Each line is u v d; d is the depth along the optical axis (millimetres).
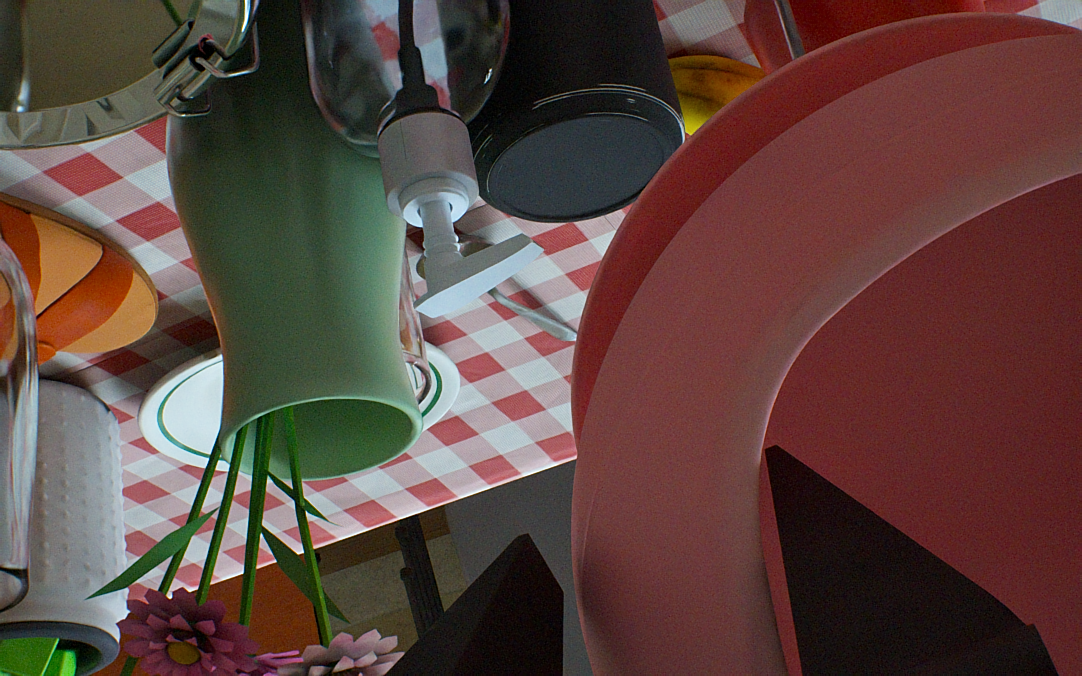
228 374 474
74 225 640
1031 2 629
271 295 473
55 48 421
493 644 167
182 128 503
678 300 171
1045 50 169
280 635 1464
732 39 615
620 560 169
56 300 632
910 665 120
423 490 945
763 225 165
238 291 479
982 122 158
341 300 474
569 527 1408
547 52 472
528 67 472
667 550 161
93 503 736
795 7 528
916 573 133
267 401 454
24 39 415
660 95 478
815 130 174
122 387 784
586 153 487
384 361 472
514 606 175
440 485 943
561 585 1401
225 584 1499
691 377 162
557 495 1417
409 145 408
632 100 471
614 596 171
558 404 880
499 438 904
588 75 467
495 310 783
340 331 468
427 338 797
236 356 473
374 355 470
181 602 408
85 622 708
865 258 153
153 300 695
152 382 785
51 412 740
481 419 884
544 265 751
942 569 132
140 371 772
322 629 421
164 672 414
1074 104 156
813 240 158
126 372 771
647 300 179
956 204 152
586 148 485
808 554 146
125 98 443
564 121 468
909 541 139
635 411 170
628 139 484
